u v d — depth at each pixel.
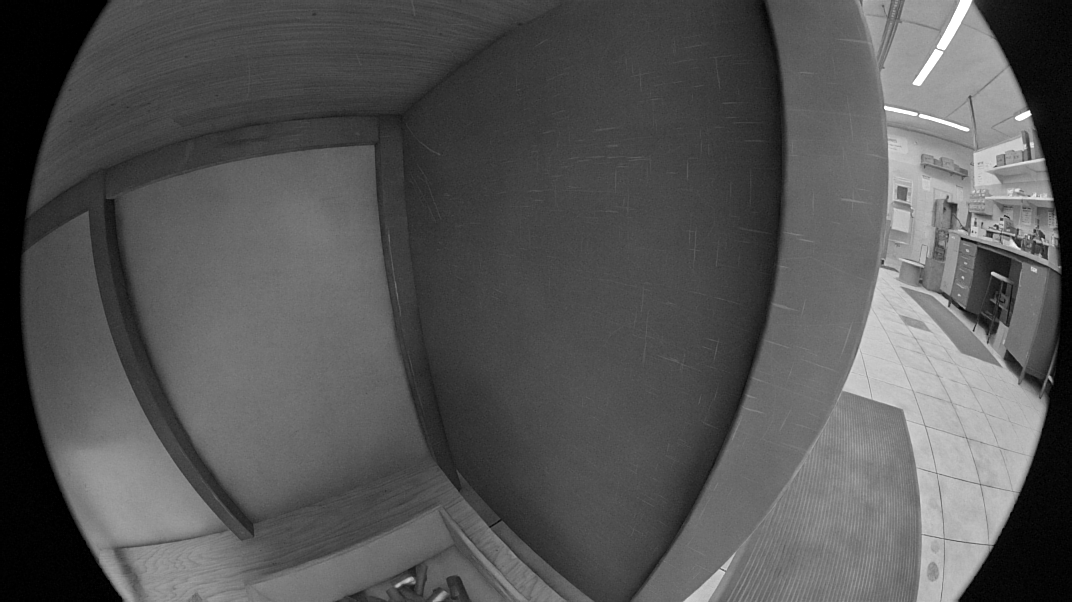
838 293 0.070
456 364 0.421
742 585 0.329
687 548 0.133
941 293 1.670
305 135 0.314
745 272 0.126
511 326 0.287
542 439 0.296
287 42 0.128
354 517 0.418
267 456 0.376
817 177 0.067
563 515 0.308
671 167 0.141
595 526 0.264
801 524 0.409
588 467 0.249
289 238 0.377
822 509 0.419
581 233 0.198
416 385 0.521
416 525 0.338
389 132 0.393
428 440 0.575
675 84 0.125
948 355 0.699
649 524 0.205
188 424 0.257
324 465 0.464
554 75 0.179
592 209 0.187
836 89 0.052
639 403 0.192
